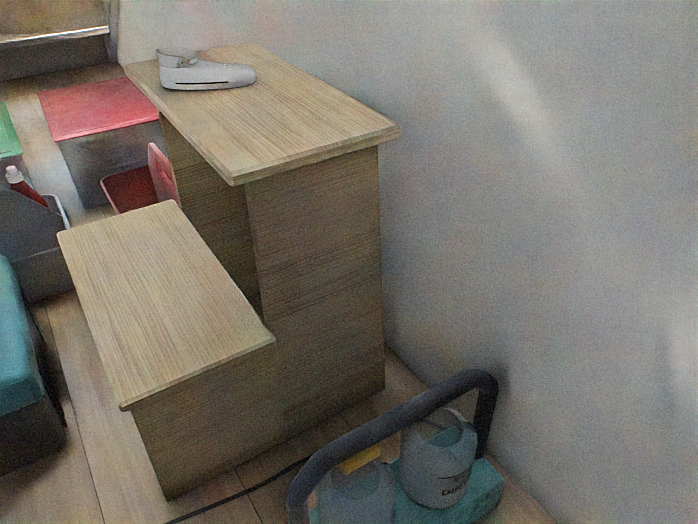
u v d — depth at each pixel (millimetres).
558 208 583
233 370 744
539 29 529
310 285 740
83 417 934
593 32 483
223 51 896
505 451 827
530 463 782
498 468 843
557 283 620
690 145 444
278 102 714
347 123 656
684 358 513
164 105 715
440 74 671
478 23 592
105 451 880
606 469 653
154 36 1784
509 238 663
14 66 2316
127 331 735
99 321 751
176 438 752
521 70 564
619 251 535
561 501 749
